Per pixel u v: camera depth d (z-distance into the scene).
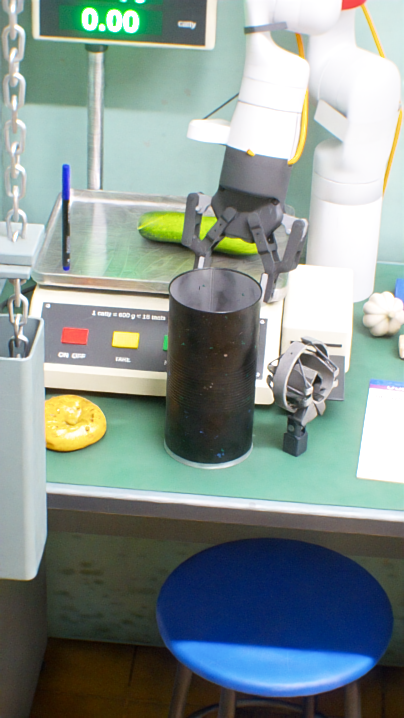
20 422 1.544
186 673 2.276
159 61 2.247
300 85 1.815
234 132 1.831
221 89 2.260
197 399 1.860
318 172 2.168
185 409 1.873
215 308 1.910
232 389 1.856
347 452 1.942
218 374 1.840
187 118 2.286
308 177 2.315
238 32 2.217
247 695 2.675
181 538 2.593
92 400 2.016
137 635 2.759
